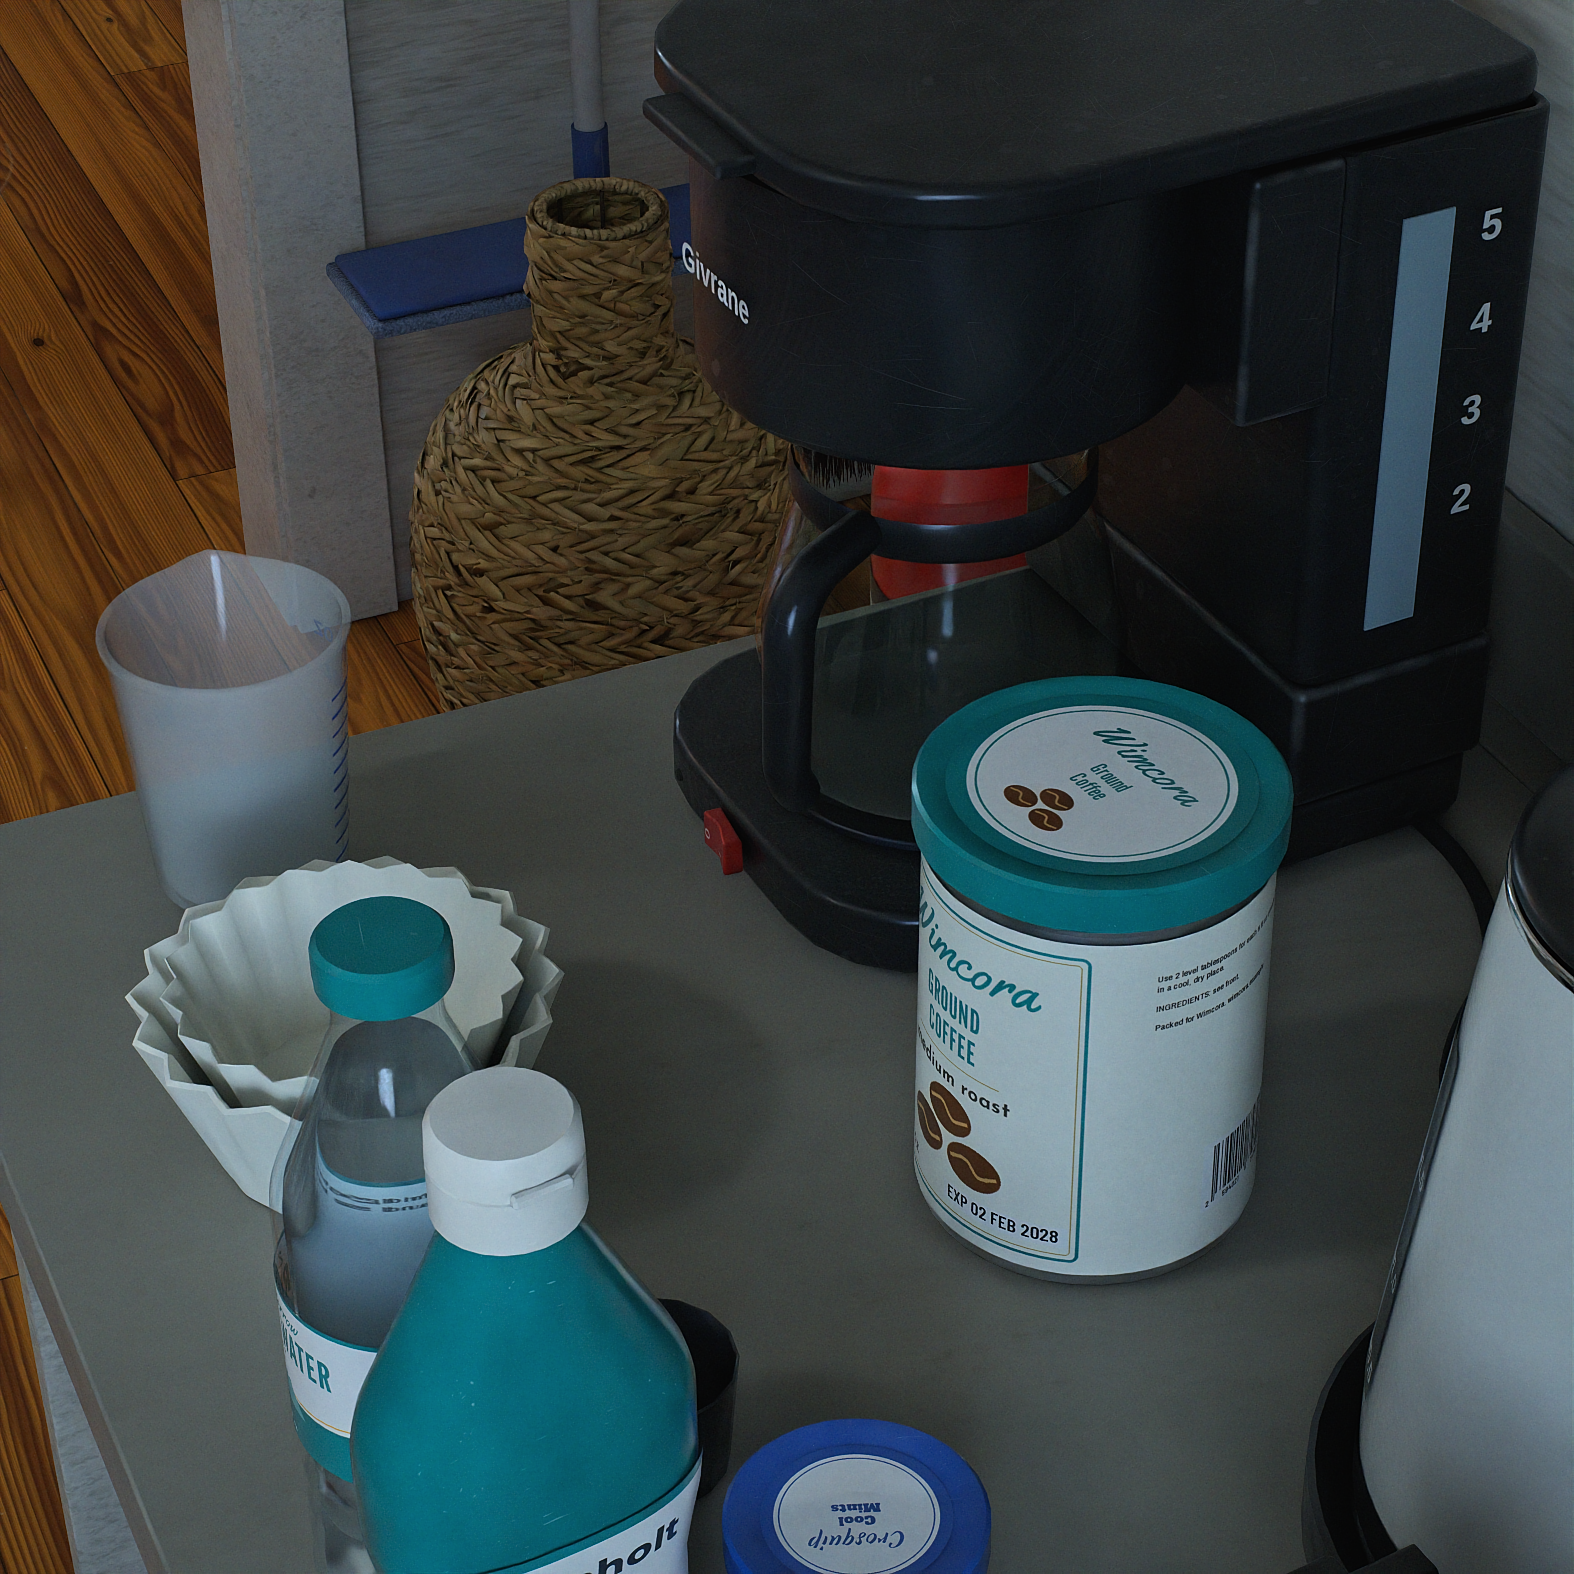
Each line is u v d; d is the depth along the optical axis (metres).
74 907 1.145
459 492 2.493
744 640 1.268
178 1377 0.971
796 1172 1.037
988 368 0.999
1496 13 1.151
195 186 3.618
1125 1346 0.977
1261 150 0.985
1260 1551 0.916
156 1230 1.019
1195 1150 0.975
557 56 2.763
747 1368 0.972
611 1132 1.052
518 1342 0.742
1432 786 1.157
